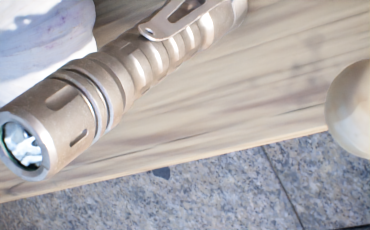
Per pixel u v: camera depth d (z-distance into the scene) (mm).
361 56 244
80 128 205
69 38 264
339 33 244
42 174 203
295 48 254
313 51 252
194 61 277
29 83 264
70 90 208
